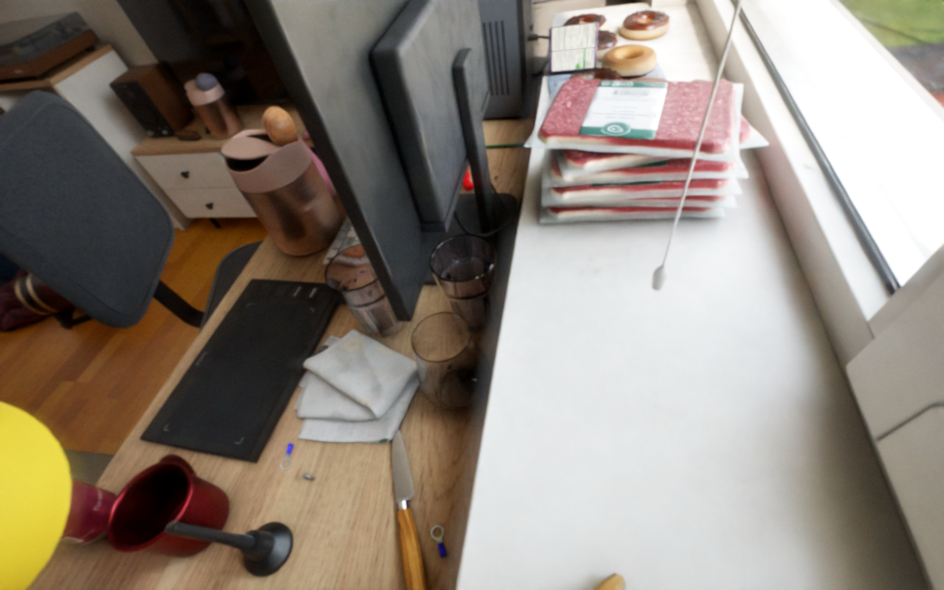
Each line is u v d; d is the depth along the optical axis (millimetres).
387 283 440
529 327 450
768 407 360
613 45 797
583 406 386
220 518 480
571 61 778
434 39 430
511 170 845
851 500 309
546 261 506
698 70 735
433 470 493
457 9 502
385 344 620
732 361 391
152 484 473
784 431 346
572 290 472
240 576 454
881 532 295
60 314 1839
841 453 329
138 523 461
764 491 321
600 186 491
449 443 511
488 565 319
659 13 844
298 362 612
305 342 634
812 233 425
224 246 2085
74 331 1861
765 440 344
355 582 433
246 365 623
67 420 1556
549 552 318
